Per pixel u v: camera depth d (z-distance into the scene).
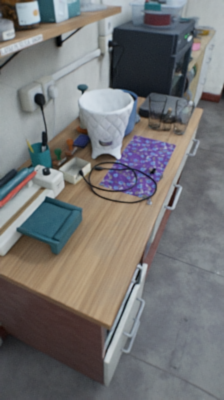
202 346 1.305
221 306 1.458
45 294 0.624
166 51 1.353
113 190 0.887
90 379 1.198
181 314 1.426
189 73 2.410
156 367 1.236
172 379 1.199
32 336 1.040
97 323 0.597
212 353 1.280
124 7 1.490
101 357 0.796
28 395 1.152
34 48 0.931
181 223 1.903
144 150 1.076
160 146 1.099
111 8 0.869
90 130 0.939
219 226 1.886
